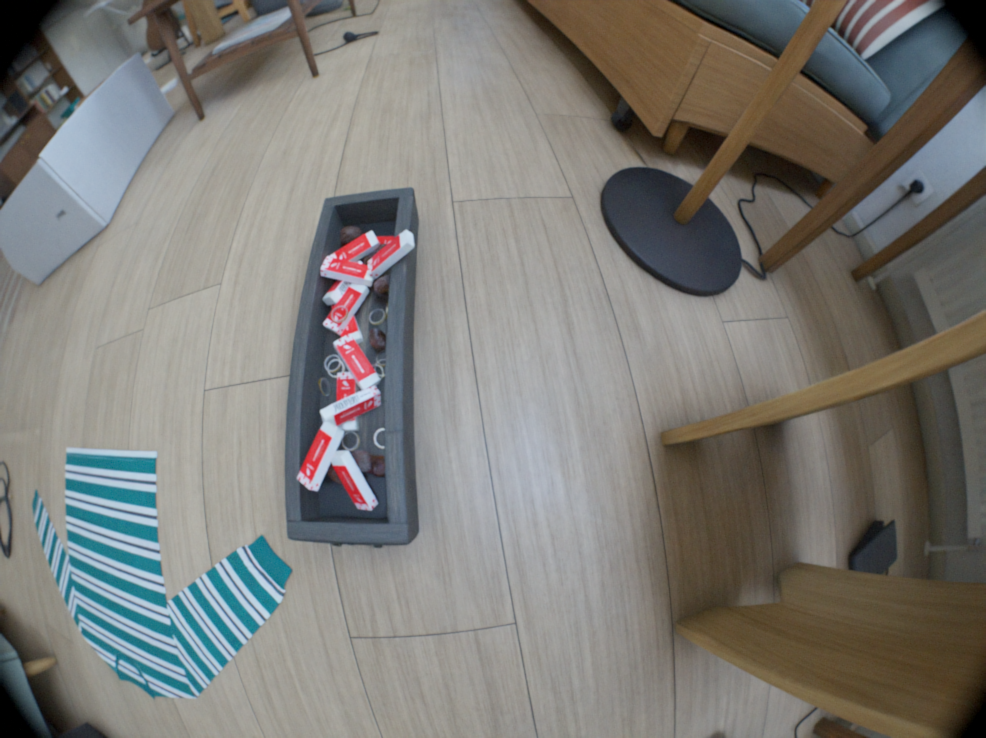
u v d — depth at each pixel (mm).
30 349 296
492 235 438
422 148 487
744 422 242
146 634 220
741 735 245
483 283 414
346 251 365
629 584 324
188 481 307
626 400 386
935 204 285
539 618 308
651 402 388
